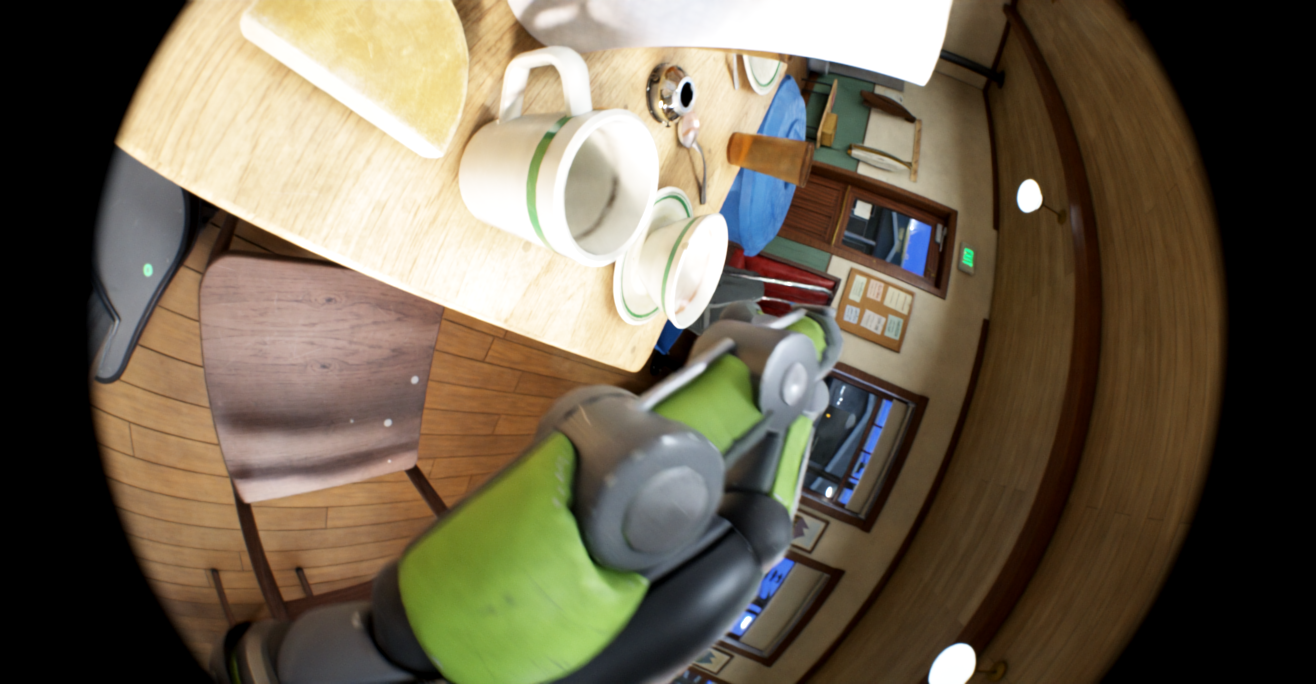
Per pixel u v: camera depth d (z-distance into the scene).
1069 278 1.189
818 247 3.140
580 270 0.320
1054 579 0.510
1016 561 0.786
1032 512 0.866
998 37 1.811
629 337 0.460
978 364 2.330
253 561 0.153
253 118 0.057
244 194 0.069
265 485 0.243
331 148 0.103
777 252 3.278
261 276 0.220
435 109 0.124
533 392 1.507
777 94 0.726
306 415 0.312
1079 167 0.948
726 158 0.512
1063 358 1.145
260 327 0.231
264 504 0.457
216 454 0.321
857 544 2.349
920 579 1.678
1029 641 0.391
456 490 1.235
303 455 0.310
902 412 2.585
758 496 0.058
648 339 0.516
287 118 0.074
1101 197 0.780
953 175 2.785
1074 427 0.803
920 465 2.347
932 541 1.847
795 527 2.573
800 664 2.099
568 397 0.054
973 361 2.372
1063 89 0.938
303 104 0.078
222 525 0.290
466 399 1.159
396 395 0.456
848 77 3.514
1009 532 1.061
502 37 0.150
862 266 2.963
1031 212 1.780
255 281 0.213
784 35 0.116
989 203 2.568
